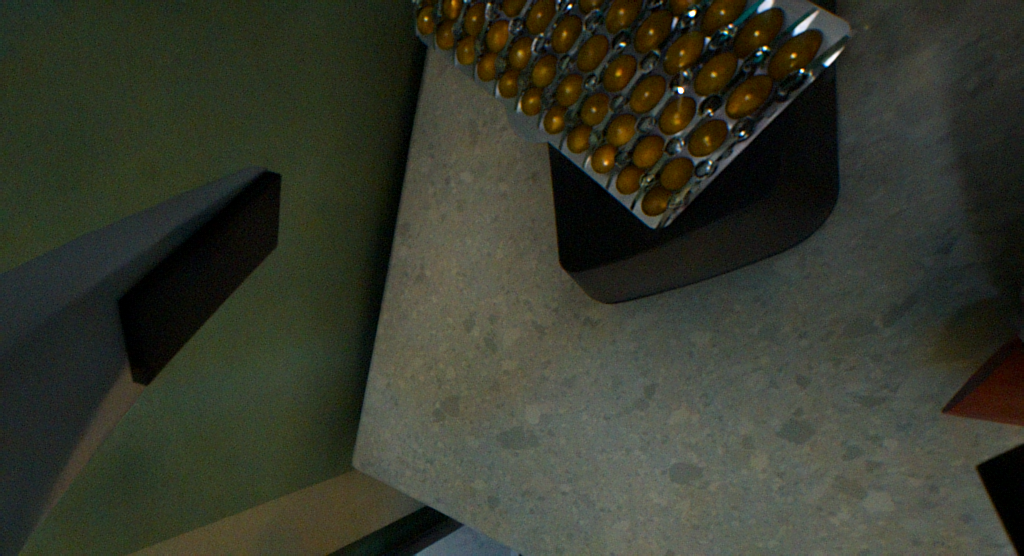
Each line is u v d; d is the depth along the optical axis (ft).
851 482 0.526
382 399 0.956
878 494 0.515
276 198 0.210
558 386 0.726
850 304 0.489
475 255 0.747
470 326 0.792
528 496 0.814
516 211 0.684
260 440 0.955
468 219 0.735
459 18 0.452
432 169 0.745
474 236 0.738
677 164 0.376
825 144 0.404
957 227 0.440
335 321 0.934
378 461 1.009
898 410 0.489
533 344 0.732
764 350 0.544
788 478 0.563
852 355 0.498
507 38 0.431
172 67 0.553
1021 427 0.449
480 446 0.848
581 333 0.680
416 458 0.945
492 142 0.673
